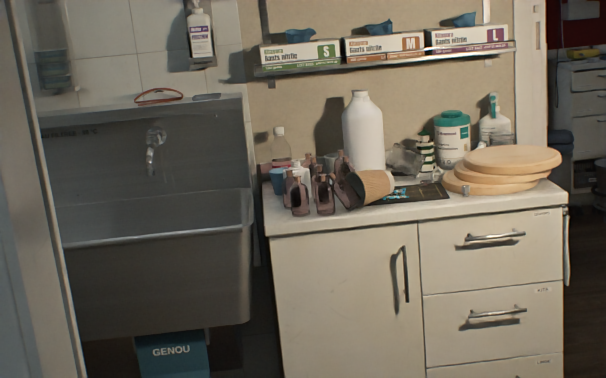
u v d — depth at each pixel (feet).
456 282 7.364
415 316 7.423
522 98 8.544
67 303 3.792
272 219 7.131
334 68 7.841
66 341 2.715
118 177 8.241
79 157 8.150
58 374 2.580
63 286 3.767
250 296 7.333
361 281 7.281
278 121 8.433
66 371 2.675
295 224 7.009
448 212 7.100
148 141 7.857
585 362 10.080
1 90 2.327
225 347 8.110
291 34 7.882
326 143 8.542
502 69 8.486
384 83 8.419
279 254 7.142
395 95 8.464
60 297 2.701
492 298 7.440
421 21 8.275
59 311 2.671
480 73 8.477
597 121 15.656
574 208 16.245
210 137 8.209
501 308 7.476
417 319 7.433
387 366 7.540
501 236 7.122
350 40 7.819
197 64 7.913
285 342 7.382
